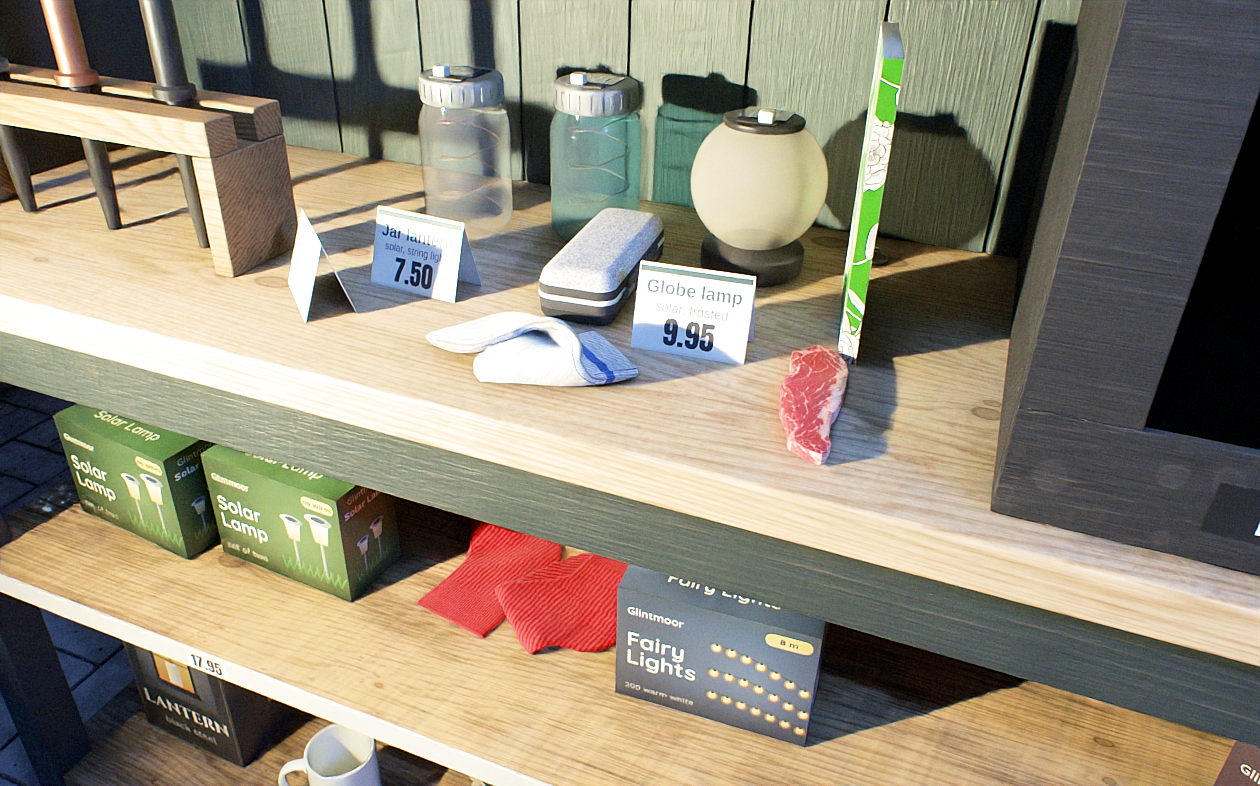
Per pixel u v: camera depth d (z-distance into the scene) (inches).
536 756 31.93
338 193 38.59
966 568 20.35
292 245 33.15
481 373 25.00
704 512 22.42
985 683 35.25
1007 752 32.55
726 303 26.32
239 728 45.87
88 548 40.67
